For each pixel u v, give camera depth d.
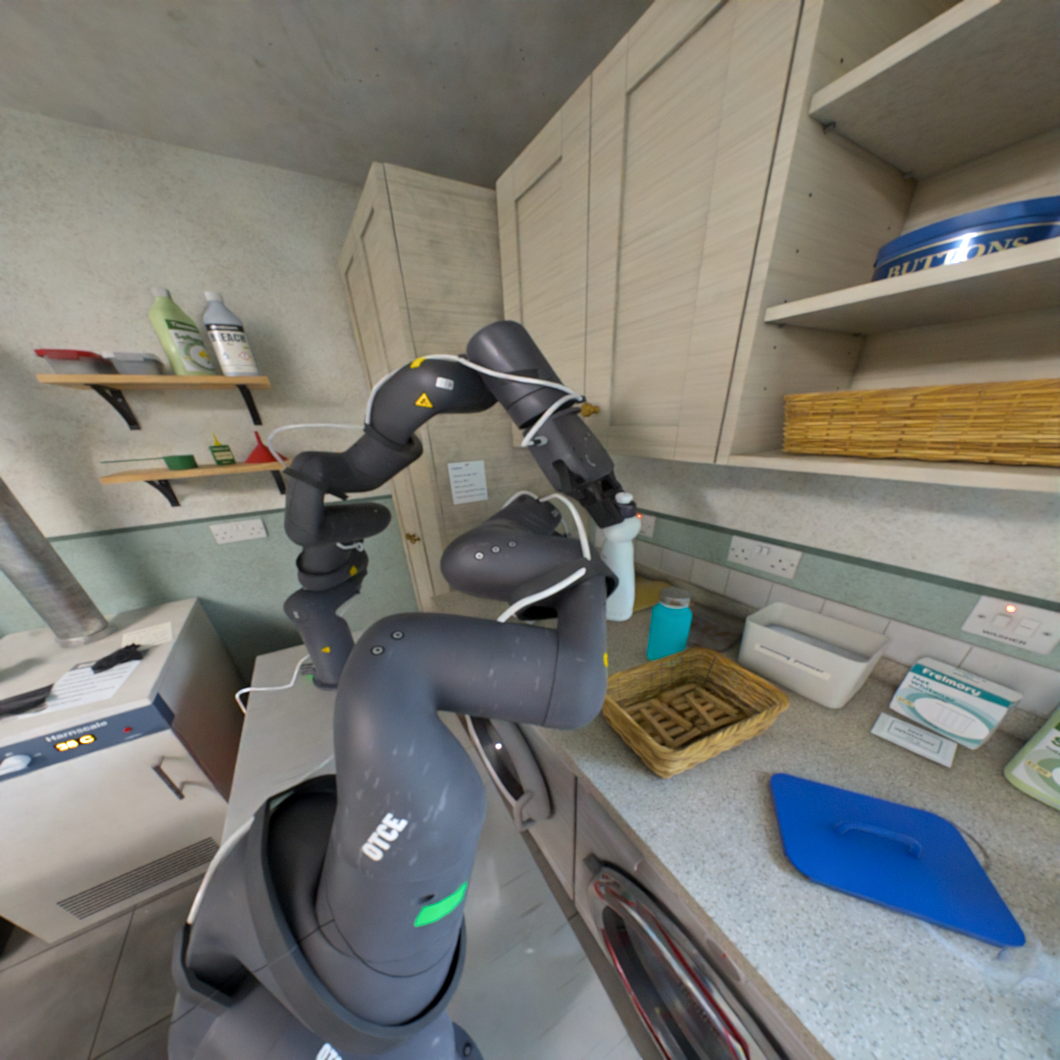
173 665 0.983
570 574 0.294
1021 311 0.467
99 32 0.656
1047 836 0.450
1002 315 0.480
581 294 0.682
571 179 0.627
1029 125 0.408
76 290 0.936
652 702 0.648
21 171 0.836
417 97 0.816
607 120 0.546
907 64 0.328
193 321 1.007
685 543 1.027
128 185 0.912
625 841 0.568
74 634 1.023
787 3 0.361
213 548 1.291
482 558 0.309
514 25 0.674
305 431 1.287
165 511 1.190
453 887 0.197
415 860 0.184
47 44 0.673
